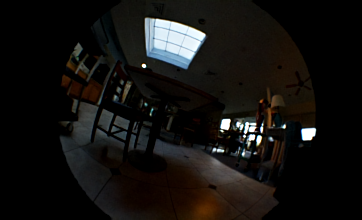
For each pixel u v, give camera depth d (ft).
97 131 2.259
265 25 1.574
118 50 7.018
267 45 3.001
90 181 0.389
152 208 0.681
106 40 1.155
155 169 2.008
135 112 1.964
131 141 3.511
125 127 5.558
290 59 2.140
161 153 3.657
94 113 4.122
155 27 6.018
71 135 0.712
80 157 0.590
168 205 0.873
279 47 2.255
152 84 2.125
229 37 4.375
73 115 0.961
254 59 5.141
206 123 17.062
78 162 0.441
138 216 0.391
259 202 0.672
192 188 1.624
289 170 0.618
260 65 5.311
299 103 4.588
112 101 1.743
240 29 3.196
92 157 0.946
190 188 1.611
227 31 3.904
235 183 1.976
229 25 3.303
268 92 7.140
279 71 4.213
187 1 2.077
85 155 0.784
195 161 3.895
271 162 2.846
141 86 2.502
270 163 2.649
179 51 9.566
